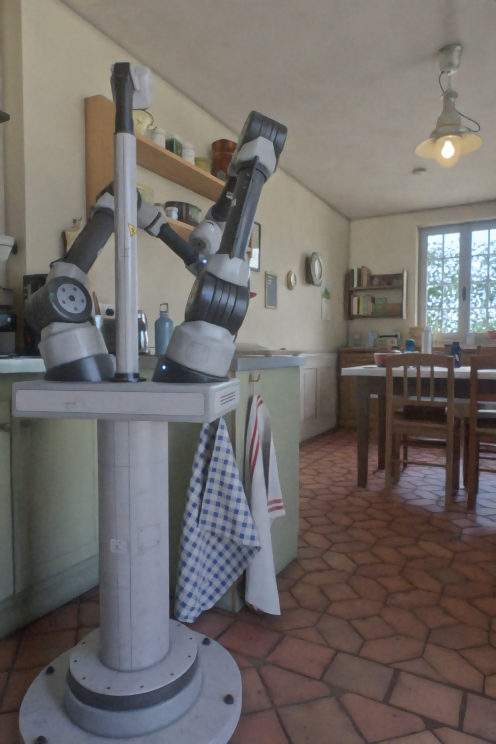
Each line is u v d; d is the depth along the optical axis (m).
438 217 5.419
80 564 1.765
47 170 2.152
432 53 2.574
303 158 4.000
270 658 1.424
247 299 1.138
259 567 1.600
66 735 1.081
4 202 2.127
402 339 5.662
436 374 2.882
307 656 1.434
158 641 1.184
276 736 1.138
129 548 1.138
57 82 2.187
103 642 1.178
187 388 1.036
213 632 1.554
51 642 1.501
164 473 1.191
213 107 3.154
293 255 4.497
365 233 5.820
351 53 2.575
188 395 1.034
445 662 1.407
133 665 1.153
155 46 2.516
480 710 1.221
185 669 1.161
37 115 2.101
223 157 3.133
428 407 3.145
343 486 3.199
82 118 2.315
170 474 1.780
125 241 1.134
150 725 1.088
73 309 1.211
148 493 1.149
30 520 1.555
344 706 1.235
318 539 2.310
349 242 5.918
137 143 2.374
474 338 5.040
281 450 1.955
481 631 1.560
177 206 2.758
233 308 1.124
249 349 1.954
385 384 3.090
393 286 5.505
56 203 2.197
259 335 3.946
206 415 1.030
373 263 5.788
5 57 2.084
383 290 5.744
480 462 3.877
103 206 1.439
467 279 5.431
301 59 2.629
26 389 1.109
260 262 3.931
